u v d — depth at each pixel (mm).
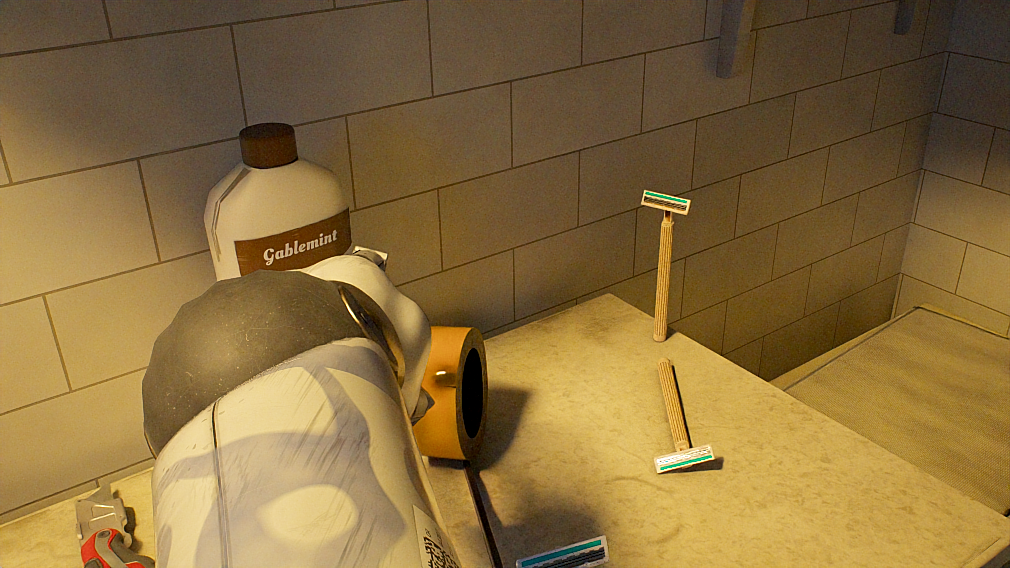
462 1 711
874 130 1119
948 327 1156
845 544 584
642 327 832
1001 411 989
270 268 584
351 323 259
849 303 1240
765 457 663
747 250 1056
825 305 1205
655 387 745
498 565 526
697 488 634
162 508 200
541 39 770
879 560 571
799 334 1193
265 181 572
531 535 596
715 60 905
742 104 954
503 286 850
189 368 242
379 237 748
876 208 1189
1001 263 1166
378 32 679
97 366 647
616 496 628
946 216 1210
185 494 192
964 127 1155
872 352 1109
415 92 717
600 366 775
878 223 1206
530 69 775
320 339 248
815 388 1042
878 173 1161
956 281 1224
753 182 1015
